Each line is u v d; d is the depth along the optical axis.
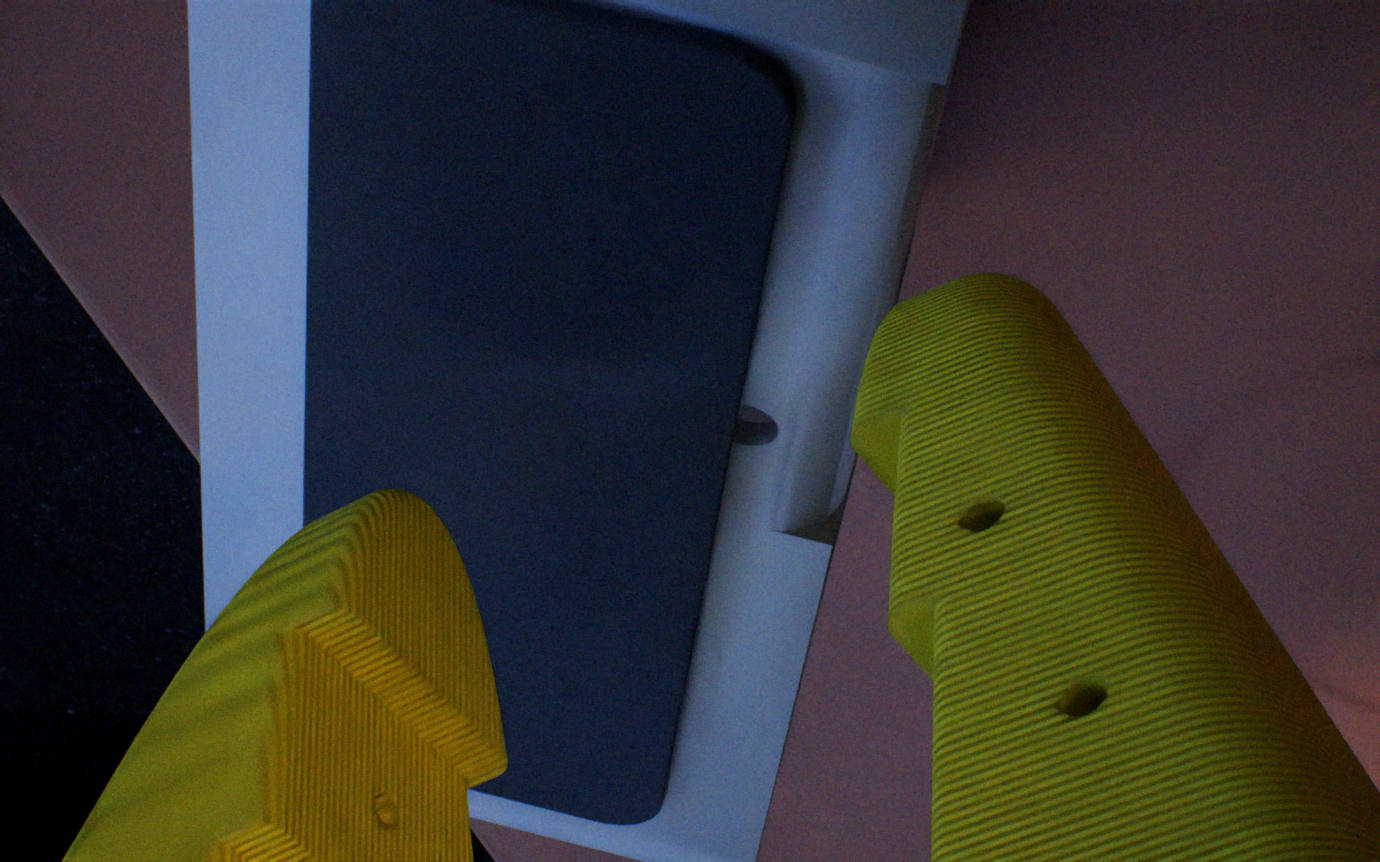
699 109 0.133
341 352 0.151
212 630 0.139
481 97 0.135
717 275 0.141
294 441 0.160
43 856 2.987
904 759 0.288
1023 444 0.120
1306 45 0.201
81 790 2.850
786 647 0.165
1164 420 0.237
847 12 0.129
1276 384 0.230
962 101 0.213
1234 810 0.104
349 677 0.138
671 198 0.138
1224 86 0.206
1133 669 0.110
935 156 0.218
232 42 0.138
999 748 0.110
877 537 0.259
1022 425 0.120
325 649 0.137
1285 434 0.235
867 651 0.274
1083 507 0.116
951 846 0.109
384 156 0.140
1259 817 0.103
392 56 0.135
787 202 0.138
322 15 0.134
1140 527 0.115
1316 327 0.224
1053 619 0.113
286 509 0.165
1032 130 0.214
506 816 0.185
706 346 0.145
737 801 0.177
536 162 0.138
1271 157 0.211
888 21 0.129
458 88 0.135
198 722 0.135
